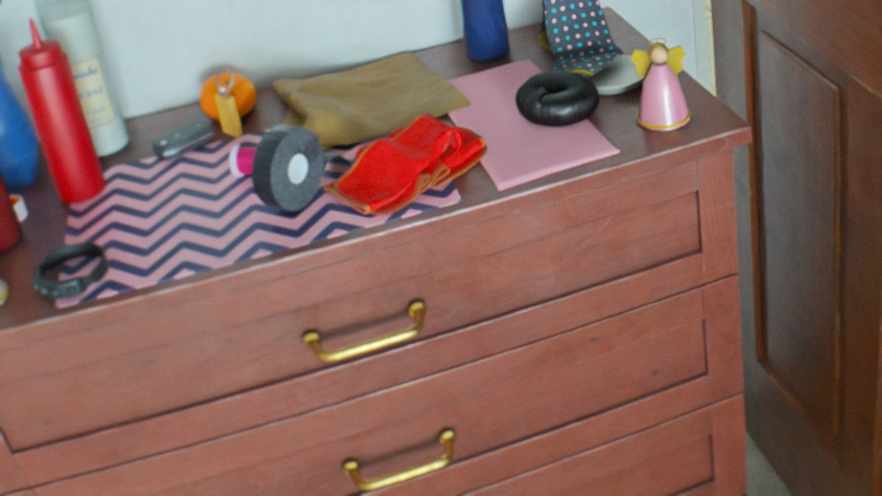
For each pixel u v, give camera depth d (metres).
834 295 1.359
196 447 0.981
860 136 1.198
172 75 1.262
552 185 1.041
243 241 0.972
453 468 1.122
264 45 1.301
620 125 1.144
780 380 1.619
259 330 0.980
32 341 0.862
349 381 1.031
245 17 1.280
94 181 1.059
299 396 1.012
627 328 1.159
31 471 0.912
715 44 1.562
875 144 1.168
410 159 1.048
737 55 1.491
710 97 1.190
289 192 1.002
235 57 1.290
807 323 1.459
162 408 0.961
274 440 1.016
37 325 0.860
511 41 1.385
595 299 1.127
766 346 1.649
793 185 1.412
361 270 0.998
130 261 0.946
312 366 1.017
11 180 1.078
